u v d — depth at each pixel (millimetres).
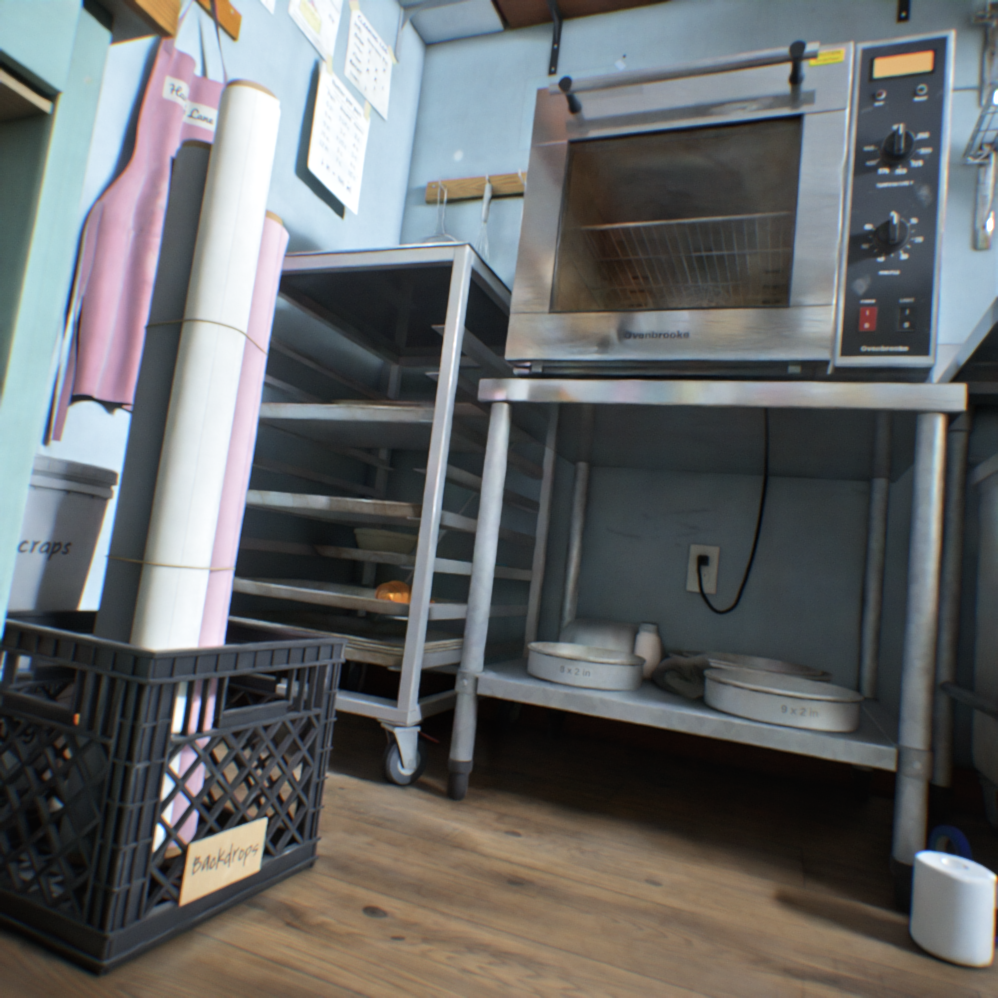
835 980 761
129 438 852
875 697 1507
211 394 819
